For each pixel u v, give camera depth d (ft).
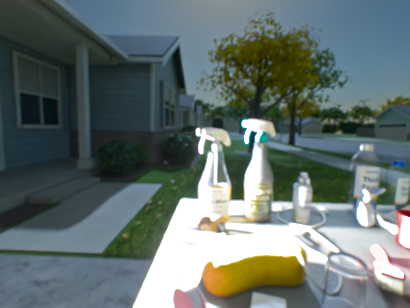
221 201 2.180
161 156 22.481
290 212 2.509
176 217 2.288
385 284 1.230
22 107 14.407
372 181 2.335
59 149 18.059
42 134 16.213
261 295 1.174
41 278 4.871
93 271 5.149
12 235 6.651
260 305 1.107
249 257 1.270
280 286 1.318
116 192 11.210
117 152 14.073
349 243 1.847
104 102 19.010
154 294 1.230
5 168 13.384
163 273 1.408
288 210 2.570
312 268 1.498
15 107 13.889
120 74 18.742
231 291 1.202
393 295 1.269
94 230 7.101
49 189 10.507
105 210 8.797
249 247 1.374
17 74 13.850
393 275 1.215
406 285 1.355
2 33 12.512
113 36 24.514
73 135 19.328
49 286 4.637
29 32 12.279
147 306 1.146
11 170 13.265
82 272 5.104
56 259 5.570
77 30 13.080
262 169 2.213
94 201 9.803
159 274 1.397
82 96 13.782
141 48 19.460
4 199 8.406
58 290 4.532
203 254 1.308
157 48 19.528
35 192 9.879
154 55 17.564
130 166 14.382
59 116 17.740
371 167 2.322
